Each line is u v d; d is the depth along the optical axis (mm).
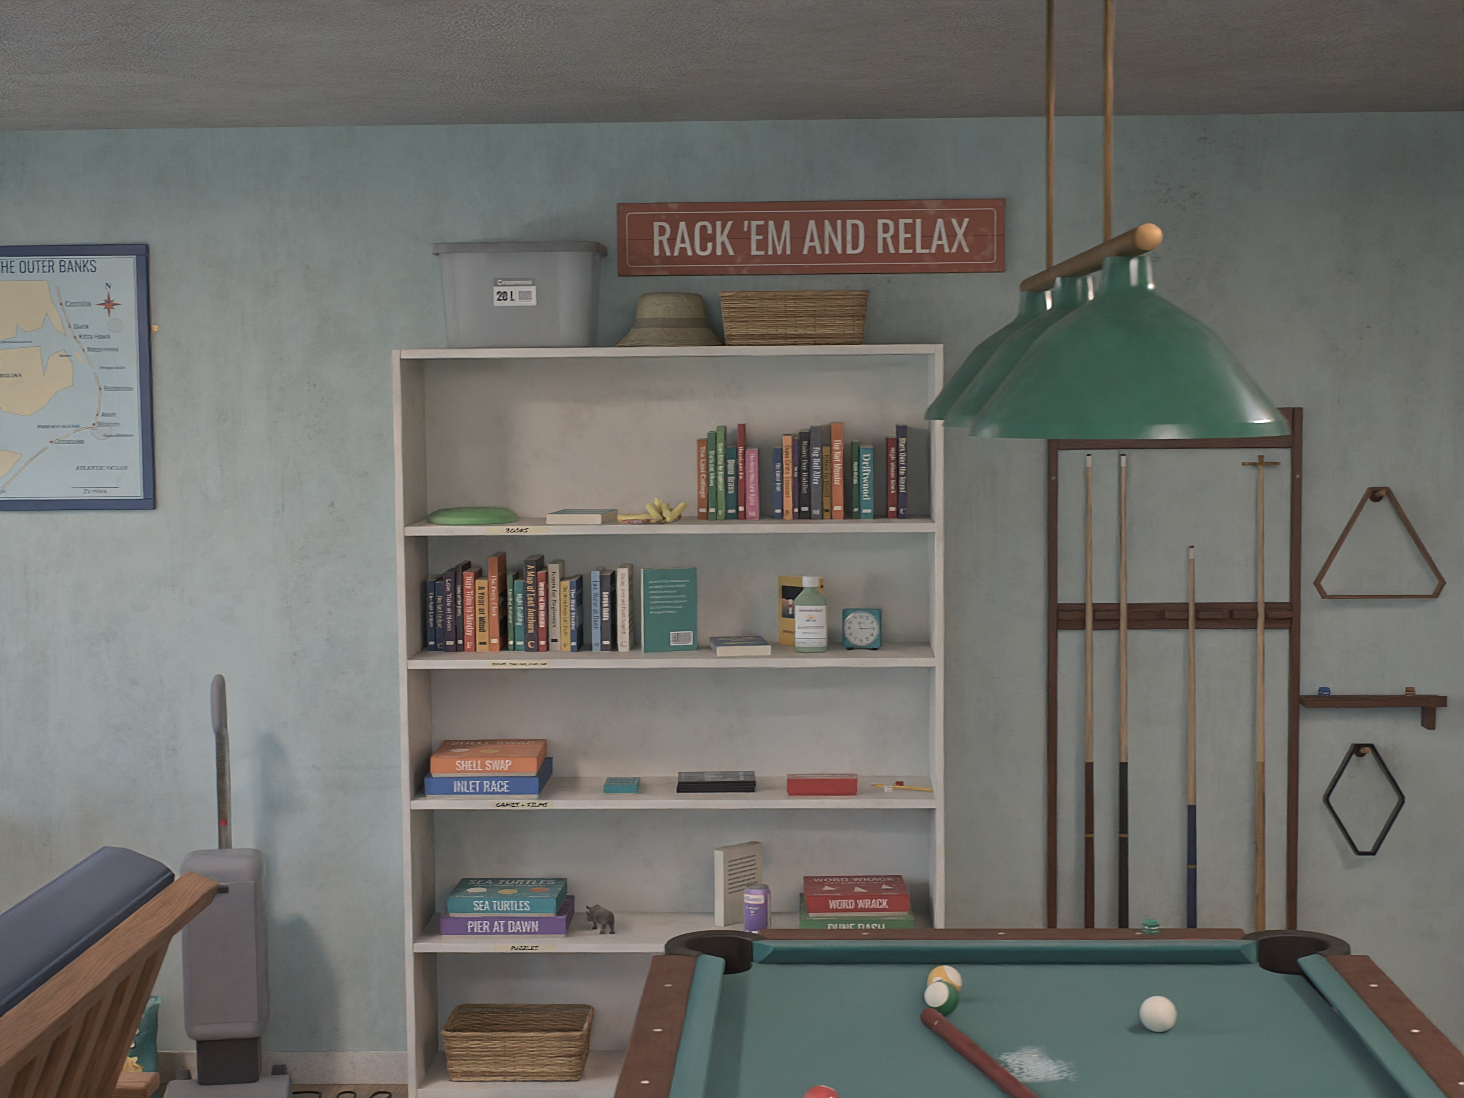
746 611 5418
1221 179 5302
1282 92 4889
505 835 5485
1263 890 5366
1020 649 5411
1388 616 5374
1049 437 2164
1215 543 5373
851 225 5323
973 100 4980
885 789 5223
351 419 5421
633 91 4770
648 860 5477
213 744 5499
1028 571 5395
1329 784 5385
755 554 5406
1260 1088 3167
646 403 5385
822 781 5179
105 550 5469
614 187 5353
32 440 5439
